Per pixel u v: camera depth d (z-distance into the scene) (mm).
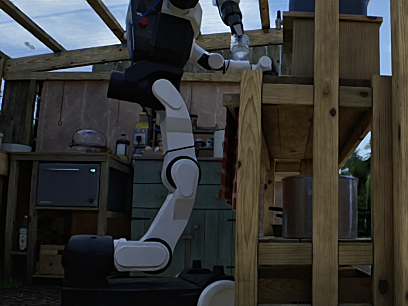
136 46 1679
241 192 1193
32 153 2780
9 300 2052
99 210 2807
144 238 1661
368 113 1512
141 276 2938
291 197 1350
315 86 1253
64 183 2793
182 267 2930
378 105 1268
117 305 1438
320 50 1267
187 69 3563
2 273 2731
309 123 1749
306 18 1381
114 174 3094
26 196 3139
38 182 2772
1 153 2685
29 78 3382
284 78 1293
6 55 3385
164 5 1695
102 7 2929
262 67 2236
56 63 3425
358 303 1223
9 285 2591
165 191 2975
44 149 3386
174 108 1735
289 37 1519
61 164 2805
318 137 1236
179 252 2939
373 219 1232
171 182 1717
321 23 1278
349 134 1942
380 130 1260
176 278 1903
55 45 3330
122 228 3395
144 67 1704
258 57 3645
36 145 3381
